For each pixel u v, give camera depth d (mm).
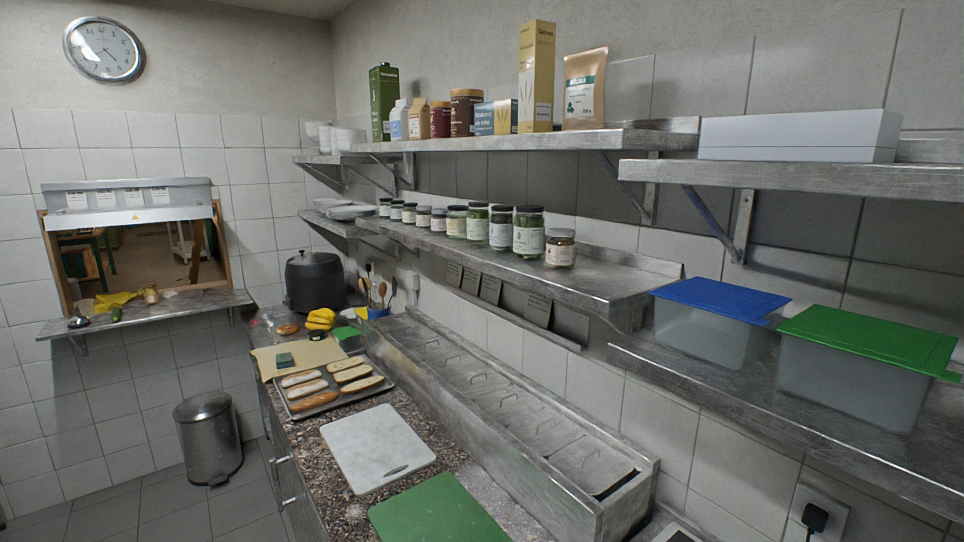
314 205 2468
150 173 2102
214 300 2249
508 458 1151
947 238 584
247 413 2633
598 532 925
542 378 1371
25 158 1818
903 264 627
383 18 1900
